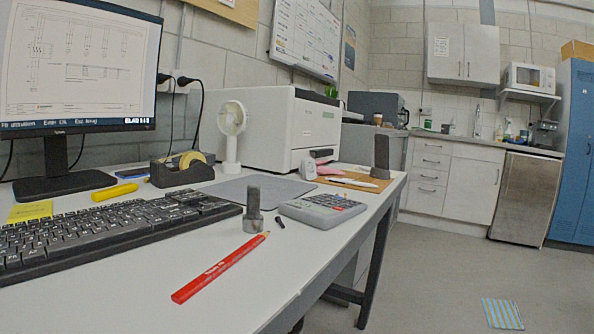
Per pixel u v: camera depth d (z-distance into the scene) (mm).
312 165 668
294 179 690
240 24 1046
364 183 637
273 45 1262
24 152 450
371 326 1049
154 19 563
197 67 935
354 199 539
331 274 297
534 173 1665
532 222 1698
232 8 974
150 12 702
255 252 292
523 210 1740
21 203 303
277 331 197
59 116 404
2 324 94
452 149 2083
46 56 347
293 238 338
